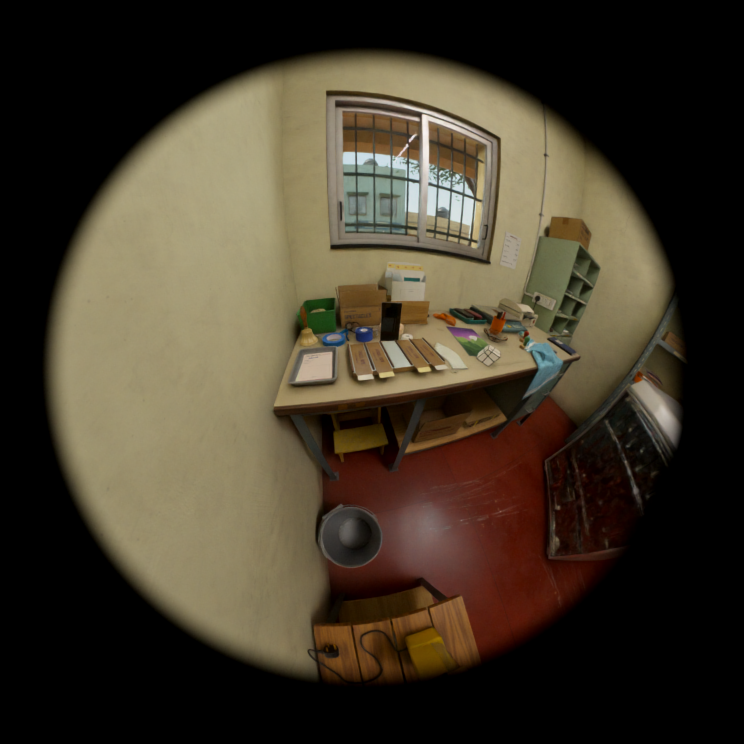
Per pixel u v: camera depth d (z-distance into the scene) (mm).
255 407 362
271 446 404
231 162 147
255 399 368
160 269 104
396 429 961
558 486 530
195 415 173
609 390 617
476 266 875
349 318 750
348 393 436
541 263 770
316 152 394
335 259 774
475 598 273
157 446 98
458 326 817
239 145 137
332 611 234
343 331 709
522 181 450
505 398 987
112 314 53
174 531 70
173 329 142
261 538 217
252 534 199
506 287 989
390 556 545
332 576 454
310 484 662
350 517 711
